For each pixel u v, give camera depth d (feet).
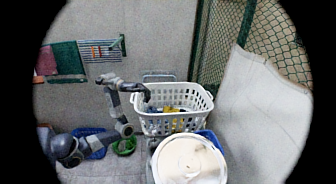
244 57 2.226
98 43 3.563
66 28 3.400
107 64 4.327
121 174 4.930
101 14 3.421
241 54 2.289
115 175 4.864
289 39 8.288
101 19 3.499
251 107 1.924
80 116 5.419
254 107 1.864
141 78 4.856
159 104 5.738
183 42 4.325
